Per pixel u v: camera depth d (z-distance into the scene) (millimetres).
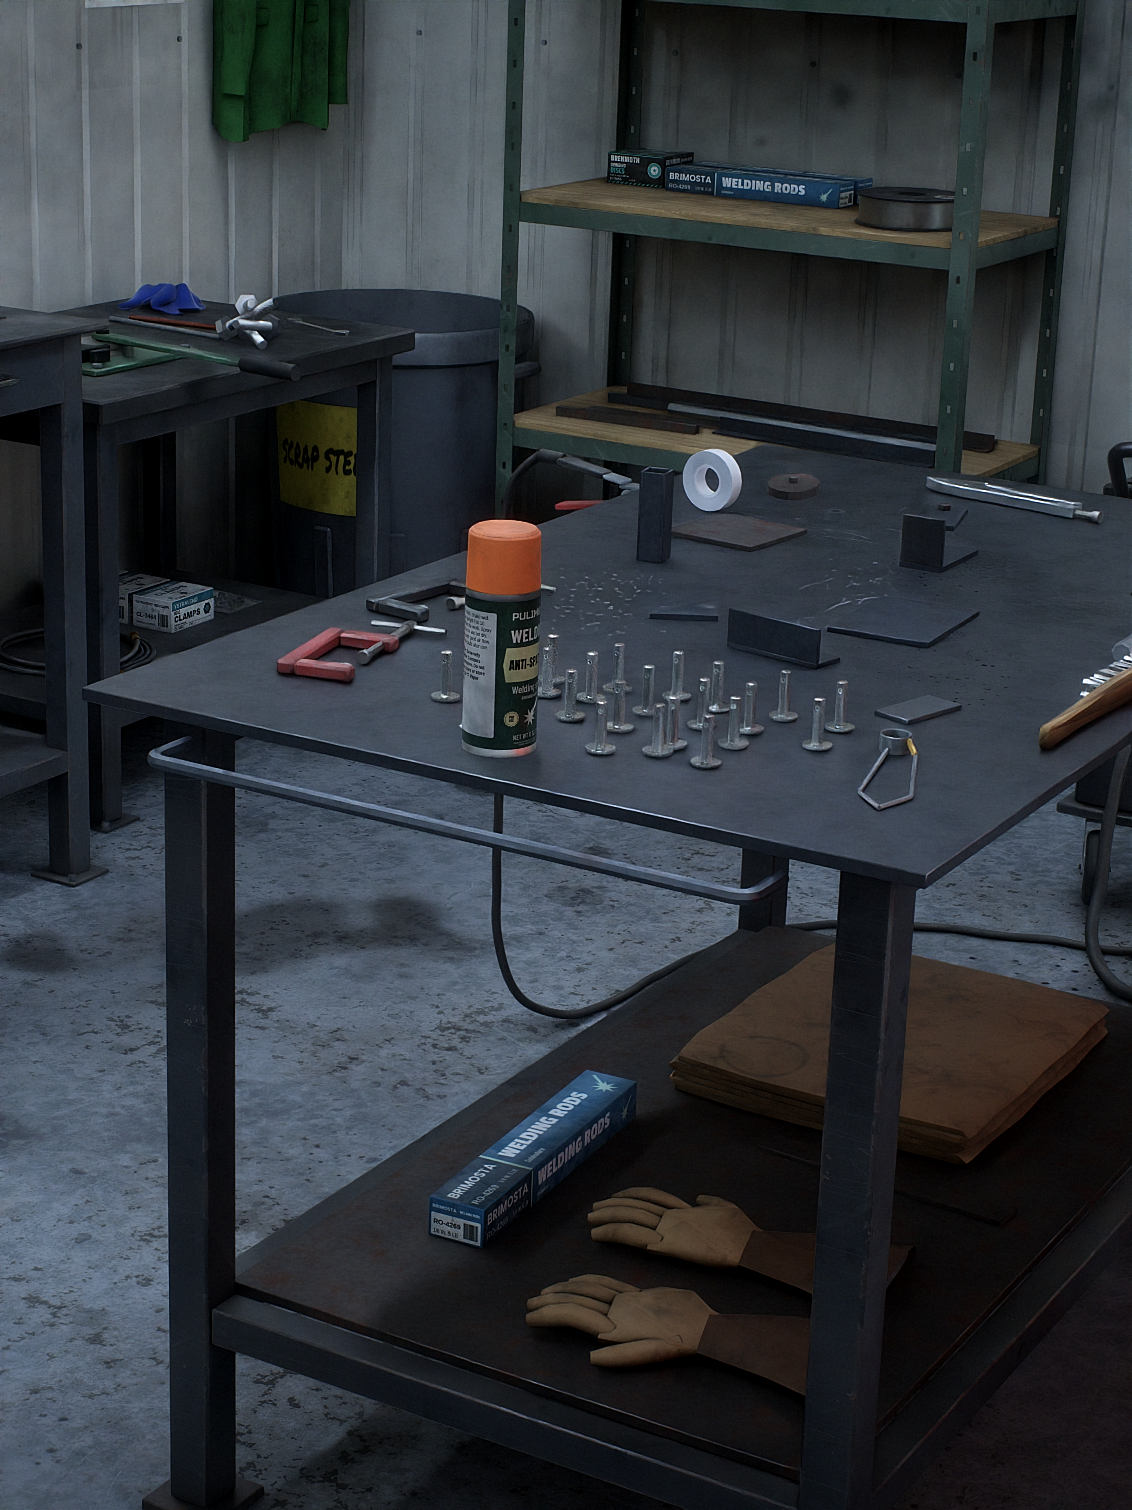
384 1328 2830
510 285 5512
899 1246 2987
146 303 5495
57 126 5407
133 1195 3632
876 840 2353
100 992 4245
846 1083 2430
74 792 4637
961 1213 3104
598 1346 2811
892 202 5145
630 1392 2731
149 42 5593
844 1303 2486
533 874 4780
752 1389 2744
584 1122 3187
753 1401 2723
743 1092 3332
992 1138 3266
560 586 3093
